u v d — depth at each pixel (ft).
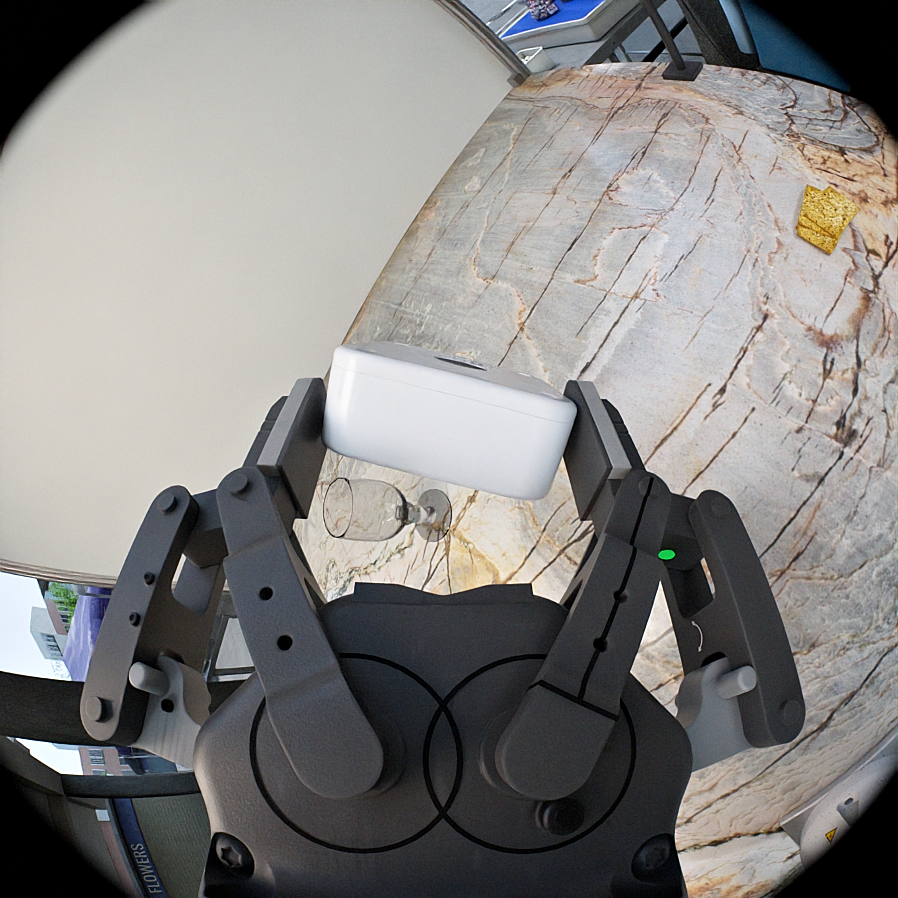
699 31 1.626
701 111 0.921
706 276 0.970
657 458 1.045
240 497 0.228
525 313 1.504
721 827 0.538
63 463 1.777
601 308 1.253
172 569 0.196
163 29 0.584
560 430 0.301
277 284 2.129
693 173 0.987
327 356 2.671
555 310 1.398
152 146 1.110
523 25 2.436
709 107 0.888
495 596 0.194
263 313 2.197
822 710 0.492
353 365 0.289
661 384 1.065
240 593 0.165
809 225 0.647
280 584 0.171
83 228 1.134
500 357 1.563
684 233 1.028
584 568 0.224
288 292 2.206
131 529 2.444
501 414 0.293
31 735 2.091
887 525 0.492
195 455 2.493
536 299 1.474
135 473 2.236
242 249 1.854
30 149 0.552
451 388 0.289
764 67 1.103
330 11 1.005
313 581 0.245
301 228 1.976
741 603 0.174
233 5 0.697
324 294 2.357
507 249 1.639
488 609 0.186
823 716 0.481
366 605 0.187
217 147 1.350
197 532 0.224
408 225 2.336
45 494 1.753
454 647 0.171
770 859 0.337
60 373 1.491
